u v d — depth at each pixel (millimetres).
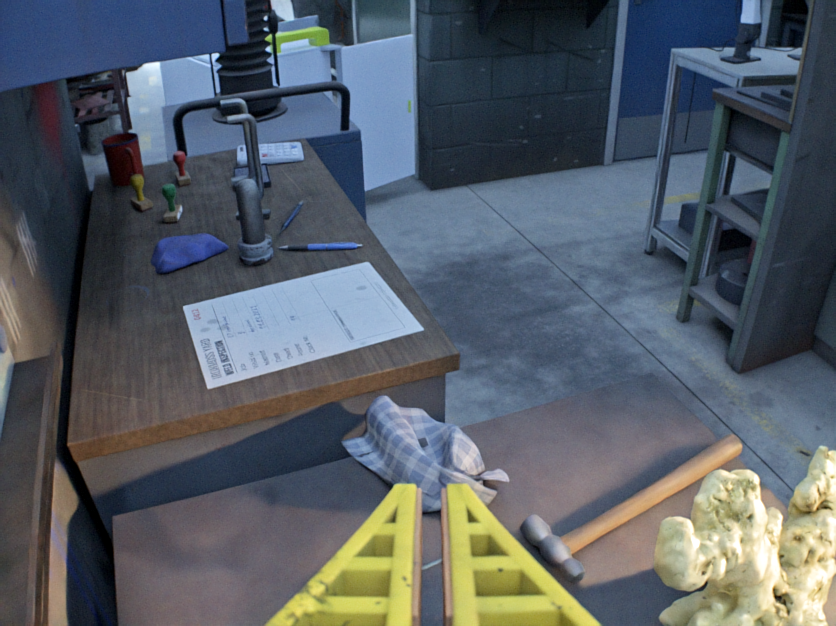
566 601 94
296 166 1470
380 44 3034
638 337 2488
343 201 1308
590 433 843
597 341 2472
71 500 787
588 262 2958
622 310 2639
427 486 733
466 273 2889
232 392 840
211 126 1836
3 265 707
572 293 2747
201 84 2859
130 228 1238
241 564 686
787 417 2100
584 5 3360
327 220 1240
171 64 3083
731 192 3614
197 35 609
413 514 121
